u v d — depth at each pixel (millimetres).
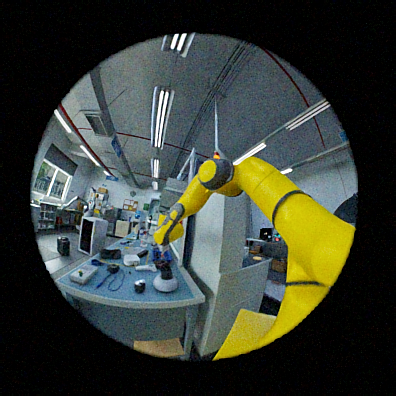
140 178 4839
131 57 569
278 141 1870
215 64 762
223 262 492
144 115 1692
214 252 548
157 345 269
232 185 289
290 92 793
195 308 365
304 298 82
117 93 1100
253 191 228
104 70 611
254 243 3721
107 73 682
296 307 81
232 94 1180
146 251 870
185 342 285
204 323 396
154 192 4996
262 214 3709
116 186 4276
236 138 2145
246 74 808
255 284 531
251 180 228
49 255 651
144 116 1717
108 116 1092
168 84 782
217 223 590
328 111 642
